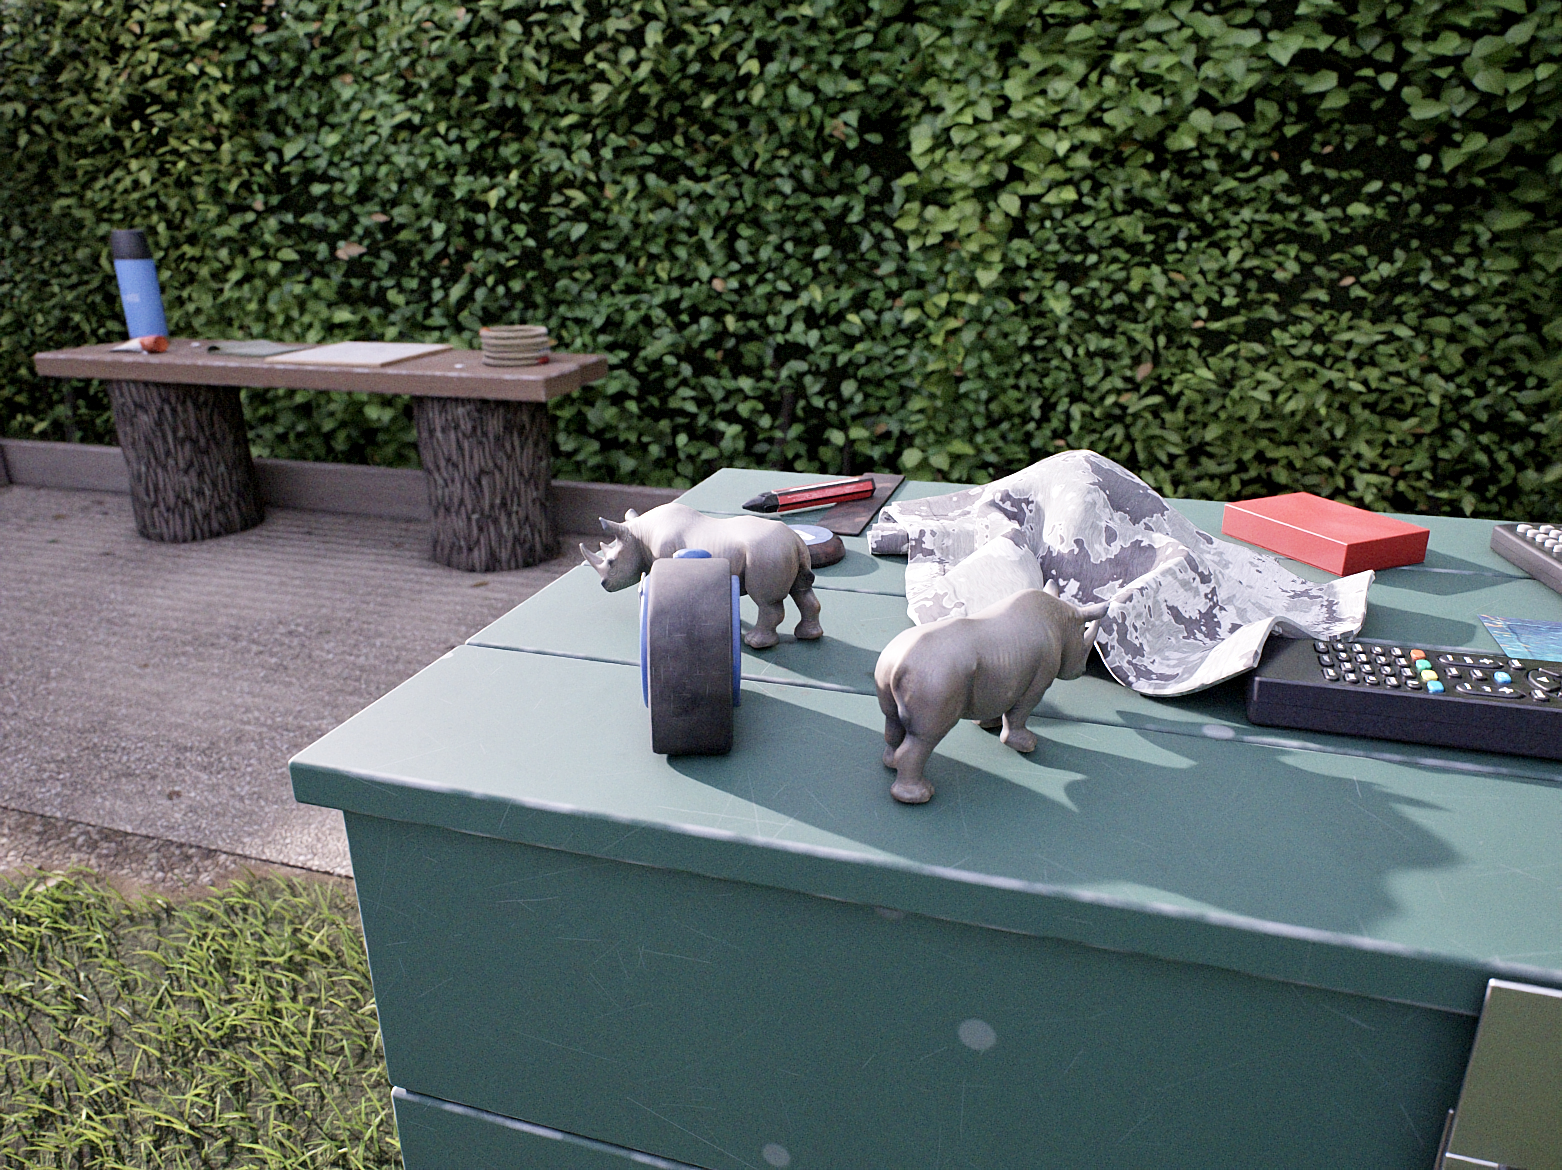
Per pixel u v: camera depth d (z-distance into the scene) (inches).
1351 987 12.57
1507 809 14.94
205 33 107.09
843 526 27.44
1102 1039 14.34
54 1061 40.21
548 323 107.14
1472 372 87.75
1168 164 89.94
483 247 109.18
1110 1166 15.00
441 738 17.14
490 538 90.27
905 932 14.70
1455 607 22.10
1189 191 94.46
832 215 96.63
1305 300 92.86
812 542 24.87
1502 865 13.71
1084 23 89.83
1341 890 13.25
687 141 103.06
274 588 87.94
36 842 53.87
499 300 110.96
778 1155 16.82
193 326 120.10
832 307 98.94
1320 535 24.18
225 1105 38.20
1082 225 94.70
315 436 123.53
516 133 106.32
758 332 105.08
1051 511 22.47
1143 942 13.18
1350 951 12.42
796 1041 15.93
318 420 120.97
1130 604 19.20
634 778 15.92
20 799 57.43
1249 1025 13.62
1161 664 18.97
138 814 55.95
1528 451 93.37
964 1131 15.56
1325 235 88.10
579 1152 18.17
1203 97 89.62
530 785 15.75
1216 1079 14.02
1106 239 94.41
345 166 110.03
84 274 124.13
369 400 114.92
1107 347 97.37
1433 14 79.50
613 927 16.25
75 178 123.94
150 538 100.25
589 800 15.35
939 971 14.75
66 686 70.65
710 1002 16.18
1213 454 101.21
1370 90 87.49
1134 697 18.32
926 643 14.94
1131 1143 14.76
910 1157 16.03
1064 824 14.68
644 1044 16.88
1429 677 16.76
